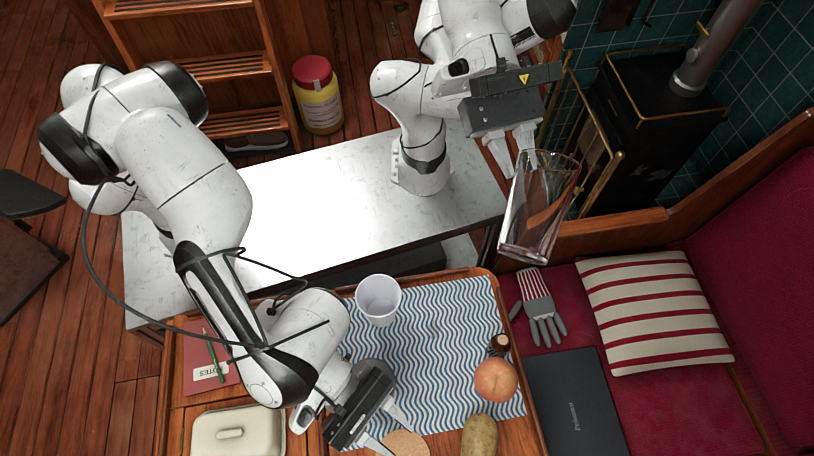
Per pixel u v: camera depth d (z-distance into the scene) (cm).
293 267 119.9
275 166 136.0
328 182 133.3
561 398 117.5
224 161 61.9
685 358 118.2
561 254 135.5
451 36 69.2
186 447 86.2
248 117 191.7
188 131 59.3
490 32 65.5
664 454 113.5
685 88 112.4
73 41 249.5
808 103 115.5
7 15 259.2
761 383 119.2
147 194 58.9
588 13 113.6
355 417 68.3
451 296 101.6
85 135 58.3
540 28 70.6
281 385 58.3
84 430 155.0
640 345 117.0
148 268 119.3
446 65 64.8
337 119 214.3
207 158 59.5
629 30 120.7
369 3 268.8
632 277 125.2
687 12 119.0
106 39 180.6
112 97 61.8
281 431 86.9
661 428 115.7
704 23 123.3
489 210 129.2
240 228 60.9
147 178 57.3
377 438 87.3
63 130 58.9
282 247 122.8
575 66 128.2
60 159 59.3
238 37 190.0
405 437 86.5
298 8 183.8
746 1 92.9
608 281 125.4
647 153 119.3
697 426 116.2
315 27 192.2
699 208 125.0
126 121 57.5
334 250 122.5
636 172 126.6
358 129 221.3
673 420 116.6
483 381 86.1
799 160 104.4
